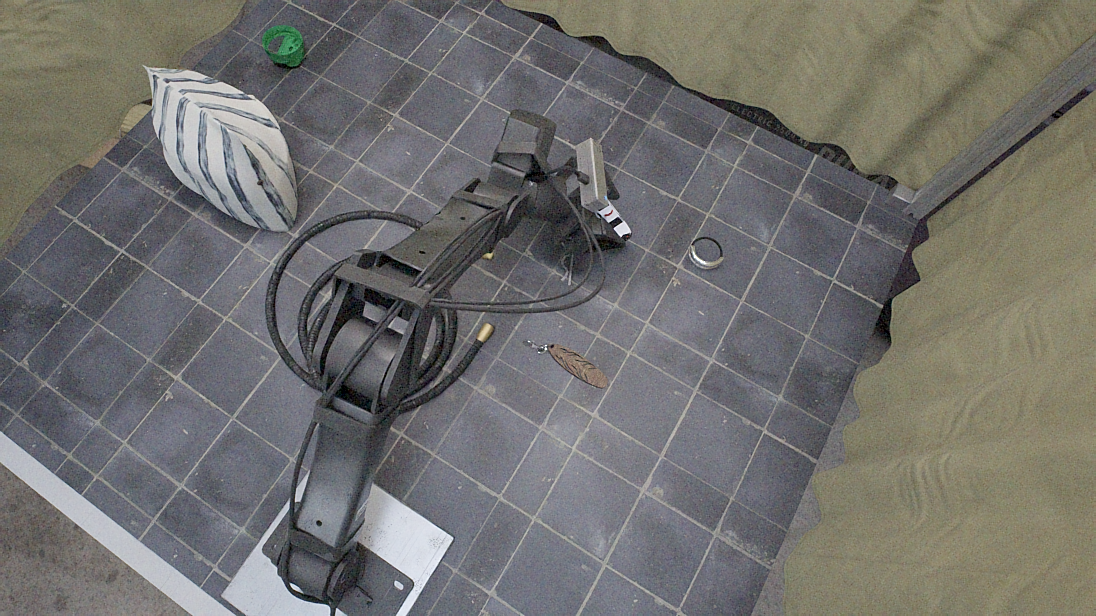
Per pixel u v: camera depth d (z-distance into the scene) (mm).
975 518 516
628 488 811
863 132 952
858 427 800
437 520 794
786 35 885
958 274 756
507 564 776
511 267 923
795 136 1217
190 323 887
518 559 778
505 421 841
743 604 761
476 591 764
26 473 811
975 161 823
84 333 880
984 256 713
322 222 933
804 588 715
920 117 854
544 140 736
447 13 1101
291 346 876
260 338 880
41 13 827
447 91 1039
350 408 547
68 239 933
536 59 1065
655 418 844
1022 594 404
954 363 654
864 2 776
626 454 826
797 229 951
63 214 949
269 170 831
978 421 575
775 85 979
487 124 1015
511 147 718
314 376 833
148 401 845
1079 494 419
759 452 829
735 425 842
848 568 629
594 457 825
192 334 881
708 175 984
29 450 819
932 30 769
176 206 955
